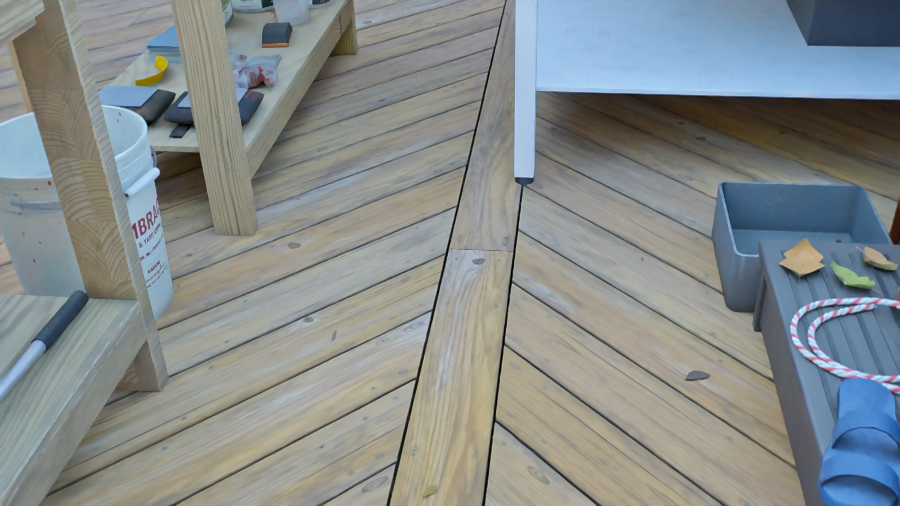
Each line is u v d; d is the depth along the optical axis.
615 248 2.023
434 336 1.785
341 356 1.742
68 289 1.721
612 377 1.670
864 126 2.482
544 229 2.097
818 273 1.596
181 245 2.087
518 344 1.756
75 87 1.366
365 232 2.110
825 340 1.446
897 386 1.354
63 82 1.364
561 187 2.257
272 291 1.927
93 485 1.493
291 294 1.915
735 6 2.600
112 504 1.459
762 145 2.407
